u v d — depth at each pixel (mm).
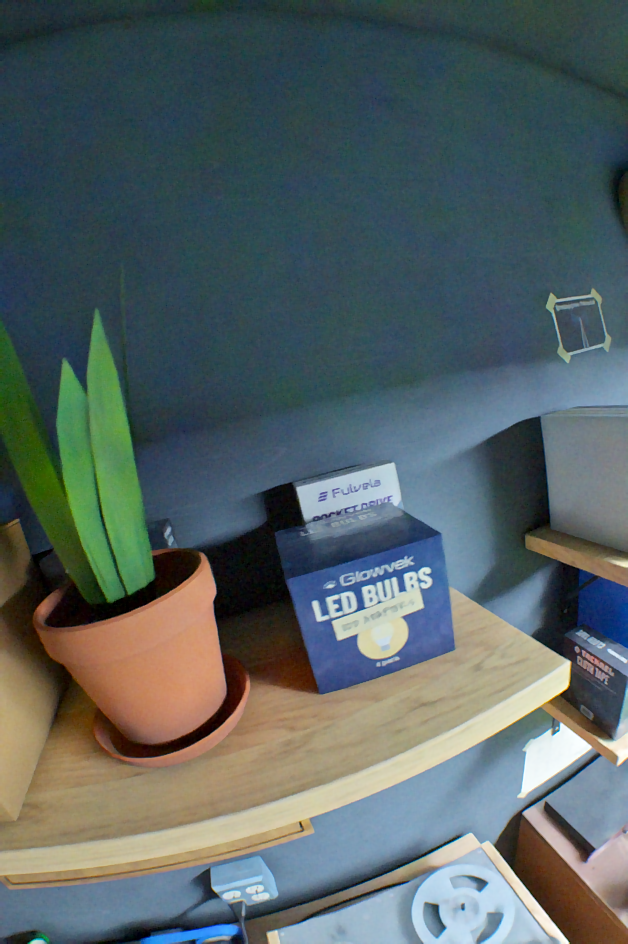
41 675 331
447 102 479
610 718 486
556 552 542
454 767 661
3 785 203
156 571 365
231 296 447
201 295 438
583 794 694
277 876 596
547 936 348
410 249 497
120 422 263
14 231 361
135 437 441
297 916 576
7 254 364
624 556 444
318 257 467
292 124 429
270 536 499
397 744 242
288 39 400
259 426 478
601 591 597
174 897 544
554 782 792
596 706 519
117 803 219
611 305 616
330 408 498
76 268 393
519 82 508
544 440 562
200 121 398
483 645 322
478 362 547
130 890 517
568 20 389
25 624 338
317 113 434
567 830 644
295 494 485
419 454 539
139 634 234
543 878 661
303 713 295
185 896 550
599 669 508
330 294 478
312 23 403
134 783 238
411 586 309
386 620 310
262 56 398
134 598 275
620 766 719
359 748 246
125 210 396
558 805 695
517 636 319
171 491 460
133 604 274
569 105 544
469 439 558
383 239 485
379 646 314
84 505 244
